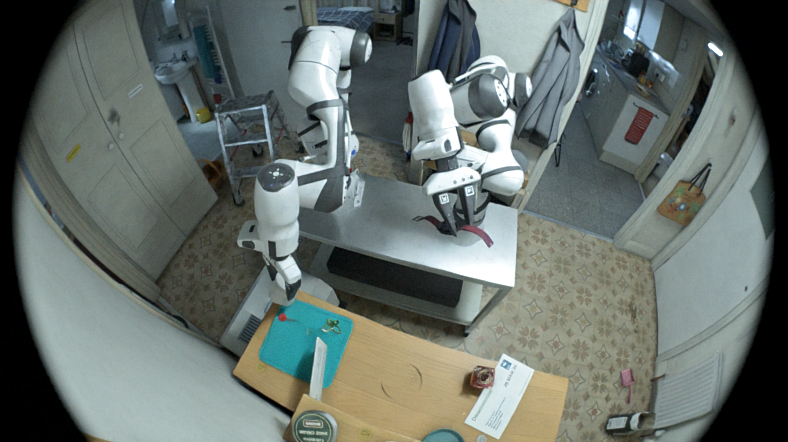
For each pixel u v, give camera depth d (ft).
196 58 7.968
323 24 11.976
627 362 4.181
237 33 6.374
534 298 5.363
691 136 3.265
